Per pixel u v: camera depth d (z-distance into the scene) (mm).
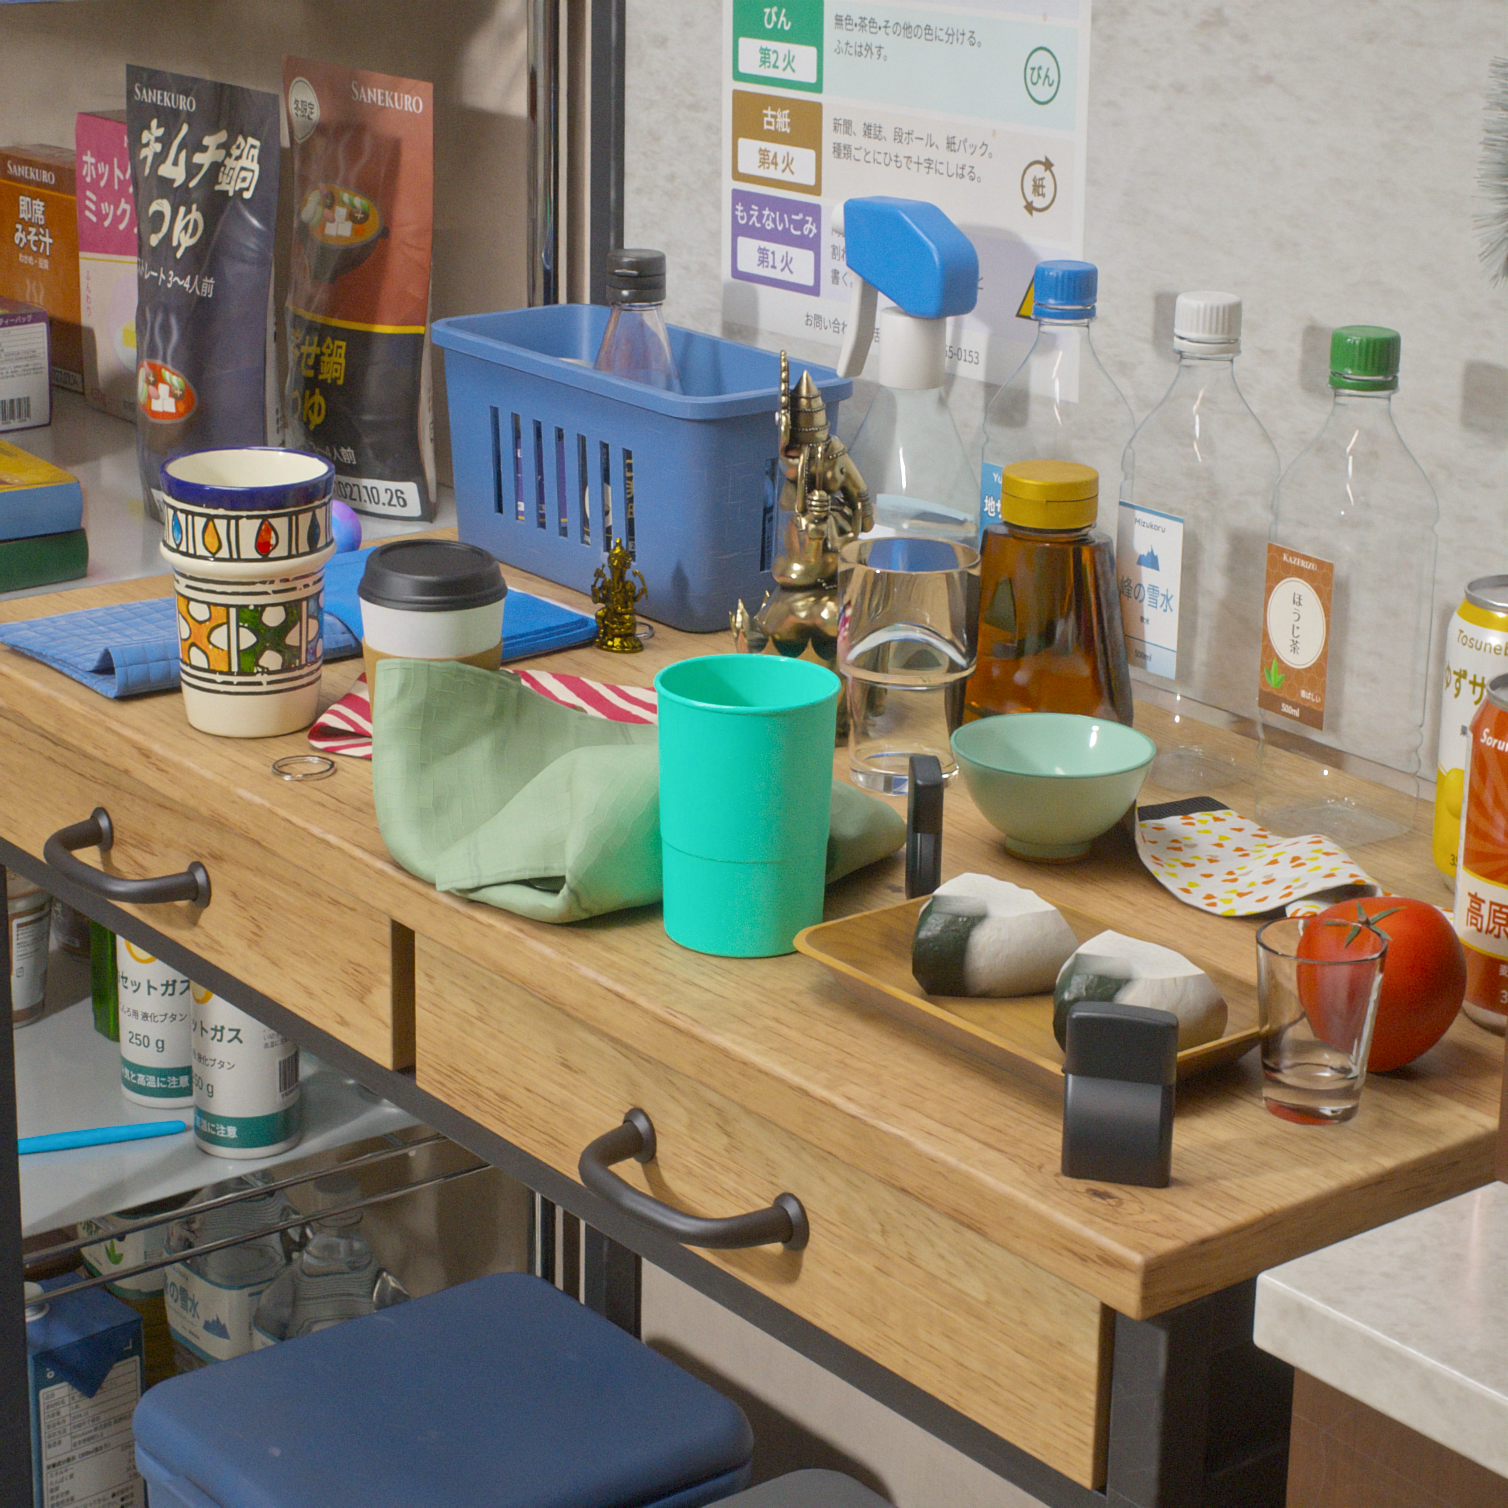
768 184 1922
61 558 1975
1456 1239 1155
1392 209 1570
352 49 2280
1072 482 1559
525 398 1903
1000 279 1784
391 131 2088
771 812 1365
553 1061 1418
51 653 1741
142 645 1698
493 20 2147
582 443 1909
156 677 1697
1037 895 1401
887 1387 1285
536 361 1876
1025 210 1761
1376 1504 1130
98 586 1894
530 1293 2089
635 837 1411
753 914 1377
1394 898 1291
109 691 1694
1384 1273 1130
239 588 1614
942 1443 2014
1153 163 1684
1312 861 1466
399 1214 2472
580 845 1399
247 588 1614
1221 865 1495
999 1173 1197
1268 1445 1215
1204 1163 1208
